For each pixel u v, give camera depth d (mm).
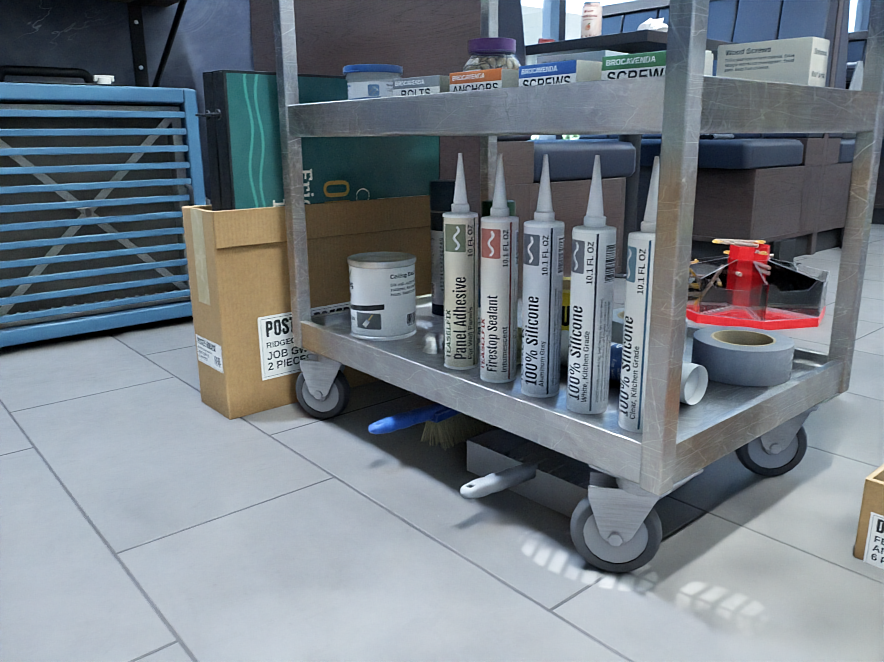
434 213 1254
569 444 789
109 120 1739
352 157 1324
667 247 652
